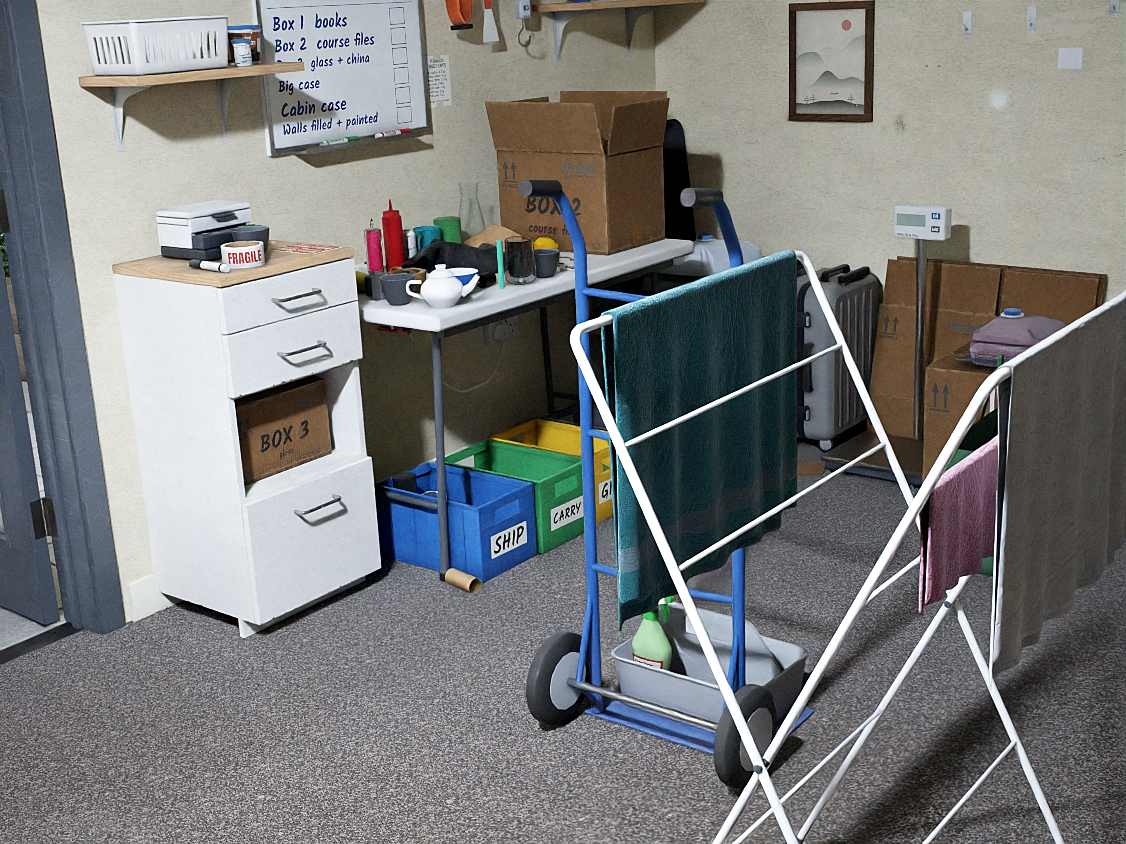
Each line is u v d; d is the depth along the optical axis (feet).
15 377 11.340
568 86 15.601
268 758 9.668
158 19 10.520
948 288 15.081
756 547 12.868
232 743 9.887
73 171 10.936
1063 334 5.401
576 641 9.863
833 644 5.564
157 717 10.301
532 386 15.844
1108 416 5.917
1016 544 5.250
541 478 13.723
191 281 10.756
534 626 11.483
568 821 8.768
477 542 12.271
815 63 15.557
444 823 8.810
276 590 11.436
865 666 10.554
